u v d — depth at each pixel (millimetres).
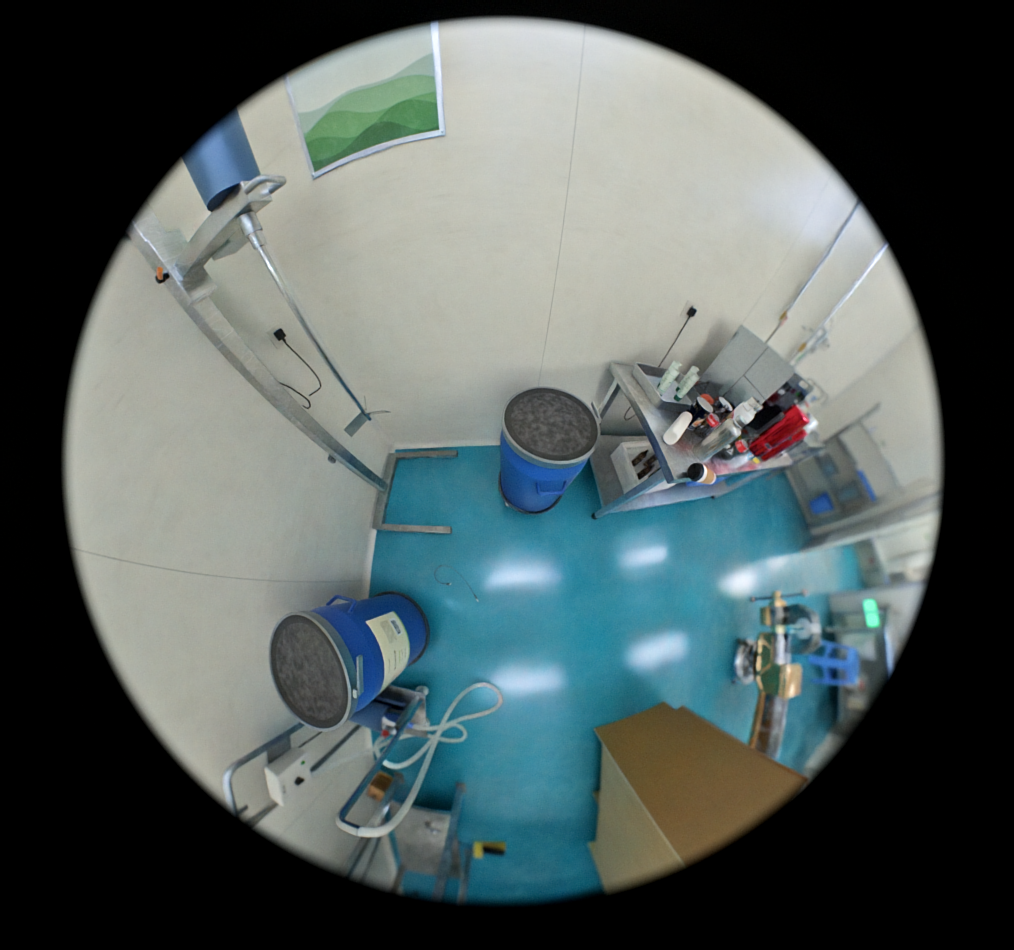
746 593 741
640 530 1106
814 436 571
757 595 702
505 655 768
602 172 195
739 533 1004
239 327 244
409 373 881
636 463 1066
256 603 286
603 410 1009
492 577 994
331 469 789
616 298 565
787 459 536
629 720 468
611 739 383
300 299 423
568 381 977
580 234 380
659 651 691
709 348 659
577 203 293
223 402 252
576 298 589
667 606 832
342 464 843
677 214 233
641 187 202
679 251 338
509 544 1091
